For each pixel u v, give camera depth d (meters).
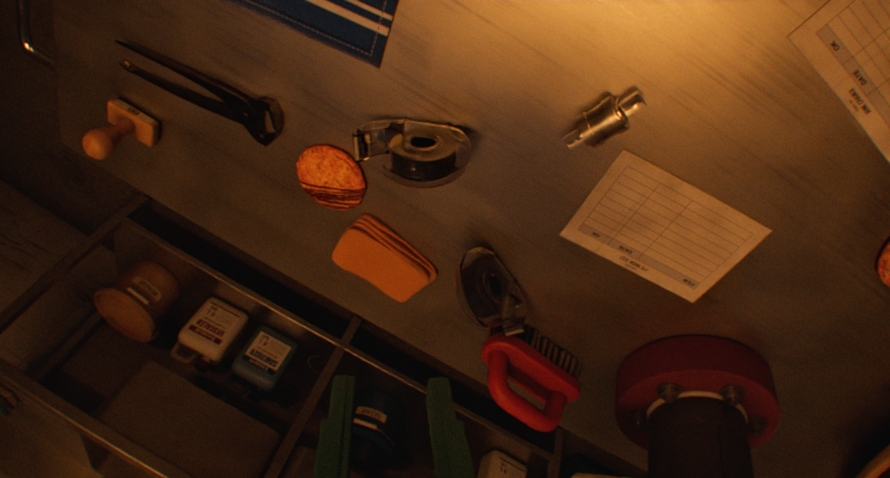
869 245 0.382
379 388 2.018
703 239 0.425
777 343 0.473
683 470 0.424
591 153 0.408
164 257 1.883
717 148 0.375
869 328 0.430
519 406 0.495
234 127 0.497
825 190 0.367
